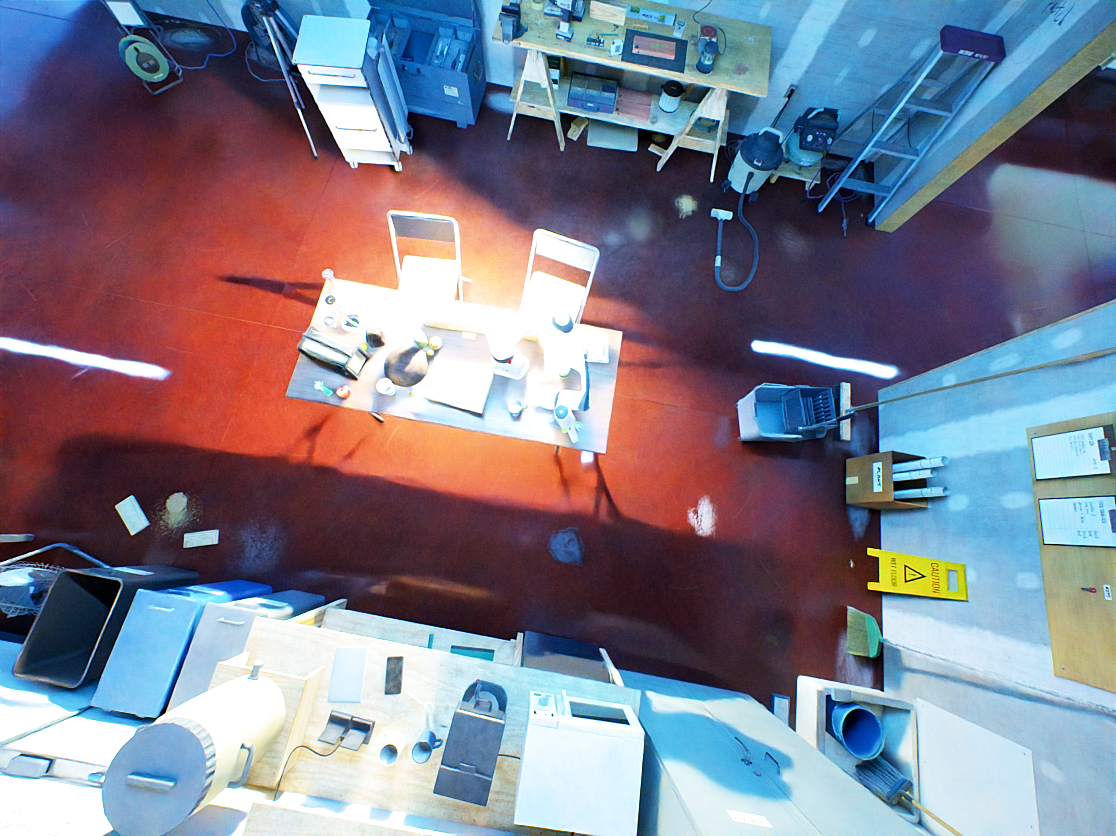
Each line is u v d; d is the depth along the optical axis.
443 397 2.274
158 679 1.971
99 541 2.717
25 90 3.557
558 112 3.502
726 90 3.000
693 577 2.892
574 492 2.989
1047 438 2.109
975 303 3.615
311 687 1.747
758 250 3.613
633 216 3.621
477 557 2.837
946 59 3.100
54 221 3.268
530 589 2.807
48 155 3.413
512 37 2.803
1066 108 4.294
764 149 3.285
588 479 3.019
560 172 3.691
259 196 3.439
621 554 2.901
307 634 1.865
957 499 2.544
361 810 1.696
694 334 3.369
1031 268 3.748
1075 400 2.058
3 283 3.115
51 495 2.768
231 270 3.257
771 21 3.078
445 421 2.311
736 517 3.016
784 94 3.532
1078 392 2.052
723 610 2.850
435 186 3.571
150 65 3.493
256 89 3.712
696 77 2.919
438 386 2.288
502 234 3.493
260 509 2.828
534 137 3.770
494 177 3.633
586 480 3.016
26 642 2.078
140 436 2.899
